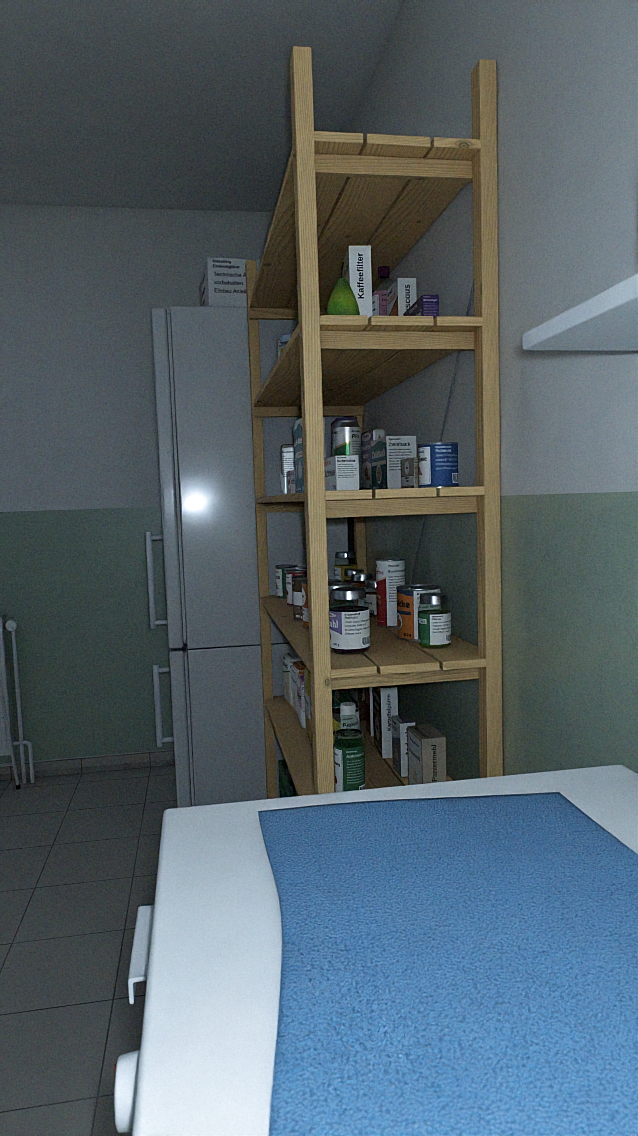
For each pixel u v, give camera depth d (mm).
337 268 2054
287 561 2622
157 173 2833
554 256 1193
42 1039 1659
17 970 1912
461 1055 435
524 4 1252
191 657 2595
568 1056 431
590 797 806
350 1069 426
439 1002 481
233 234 3233
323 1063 430
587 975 503
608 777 861
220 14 1926
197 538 2562
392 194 1567
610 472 1063
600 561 1099
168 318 2494
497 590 1456
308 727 2087
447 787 846
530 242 1272
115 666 3310
